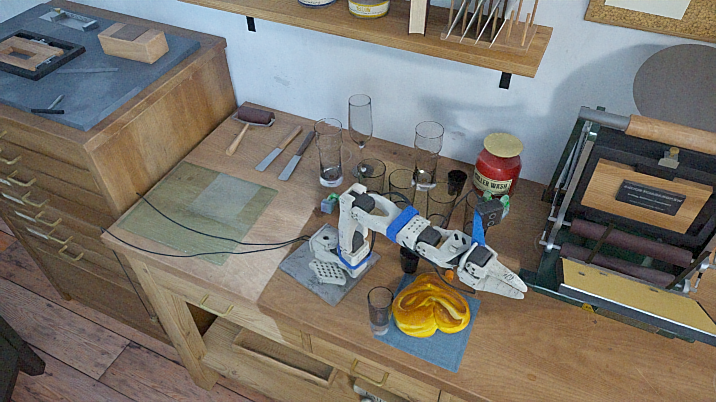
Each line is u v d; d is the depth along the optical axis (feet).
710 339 2.288
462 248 2.589
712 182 2.804
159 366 5.876
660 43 3.113
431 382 3.068
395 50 3.955
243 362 5.259
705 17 2.878
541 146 3.956
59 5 5.152
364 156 4.442
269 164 4.383
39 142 3.867
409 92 4.159
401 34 3.280
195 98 4.490
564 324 3.248
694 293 3.401
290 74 4.594
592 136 2.856
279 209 4.001
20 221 5.274
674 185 2.857
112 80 4.029
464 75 3.839
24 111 3.846
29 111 3.812
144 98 3.950
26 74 4.022
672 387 2.948
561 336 3.189
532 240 3.744
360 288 3.463
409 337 3.191
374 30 3.323
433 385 3.083
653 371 3.018
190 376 5.785
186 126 4.491
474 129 4.122
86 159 3.702
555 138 3.857
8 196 4.926
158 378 5.773
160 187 4.197
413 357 3.101
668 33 3.016
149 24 4.831
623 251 3.450
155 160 4.258
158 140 4.220
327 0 3.537
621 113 3.507
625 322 2.619
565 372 3.021
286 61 4.512
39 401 5.603
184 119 4.439
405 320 3.129
